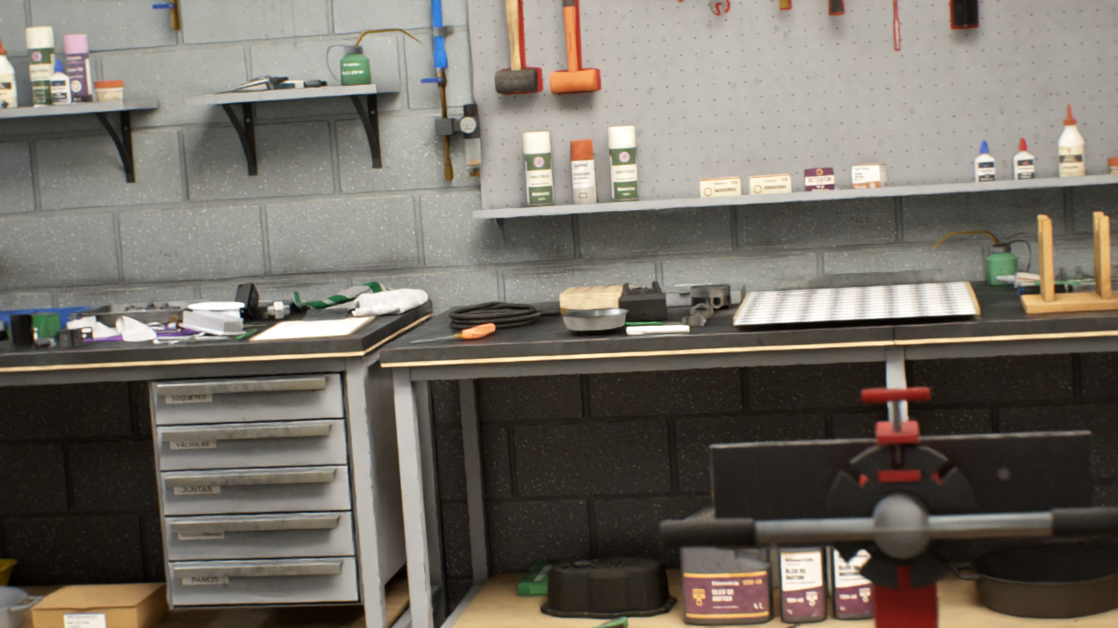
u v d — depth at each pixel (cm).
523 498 512.1
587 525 510.0
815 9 482.8
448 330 458.5
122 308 514.2
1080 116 476.2
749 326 430.0
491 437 511.0
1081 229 481.5
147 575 531.0
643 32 490.0
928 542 211.8
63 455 530.3
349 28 503.6
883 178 477.6
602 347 426.3
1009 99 478.3
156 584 489.9
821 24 483.1
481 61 497.2
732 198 479.7
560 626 459.5
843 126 485.3
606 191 496.4
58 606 474.6
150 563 530.1
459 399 511.1
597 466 507.7
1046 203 482.1
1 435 532.1
